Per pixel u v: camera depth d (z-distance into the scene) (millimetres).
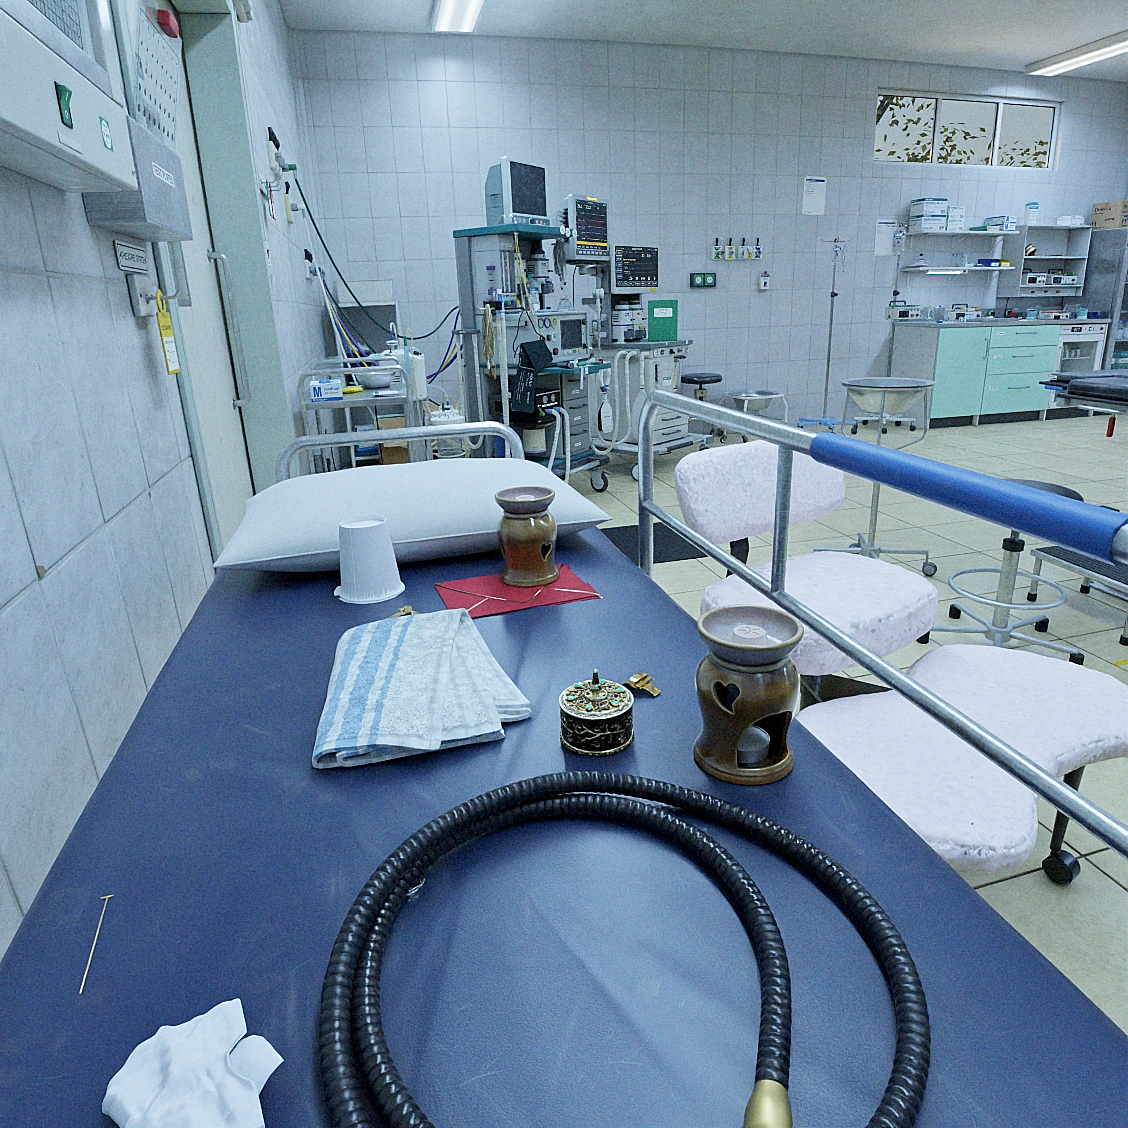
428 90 5096
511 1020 358
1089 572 2501
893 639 1389
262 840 487
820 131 5880
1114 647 2396
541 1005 366
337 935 412
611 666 706
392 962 394
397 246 5364
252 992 376
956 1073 321
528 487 941
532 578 909
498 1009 364
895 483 520
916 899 422
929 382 2825
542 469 1168
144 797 535
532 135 5358
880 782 1119
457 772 558
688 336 6138
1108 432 2641
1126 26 5038
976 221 6479
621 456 5681
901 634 1401
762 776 527
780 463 682
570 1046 344
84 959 398
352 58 4918
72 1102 320
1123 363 6847
